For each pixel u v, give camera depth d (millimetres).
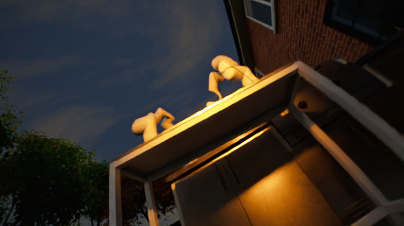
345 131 814
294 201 776
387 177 632
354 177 628
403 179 595
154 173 984
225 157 1028
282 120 1012
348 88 907
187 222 970
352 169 631
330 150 719
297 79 742
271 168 907
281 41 3553
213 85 1292
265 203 833
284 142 963
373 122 448
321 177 770
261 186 885
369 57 911
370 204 621
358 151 741
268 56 4534
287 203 786
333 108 902
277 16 3171
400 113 713
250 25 4451
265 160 945
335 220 659
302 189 785
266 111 933
